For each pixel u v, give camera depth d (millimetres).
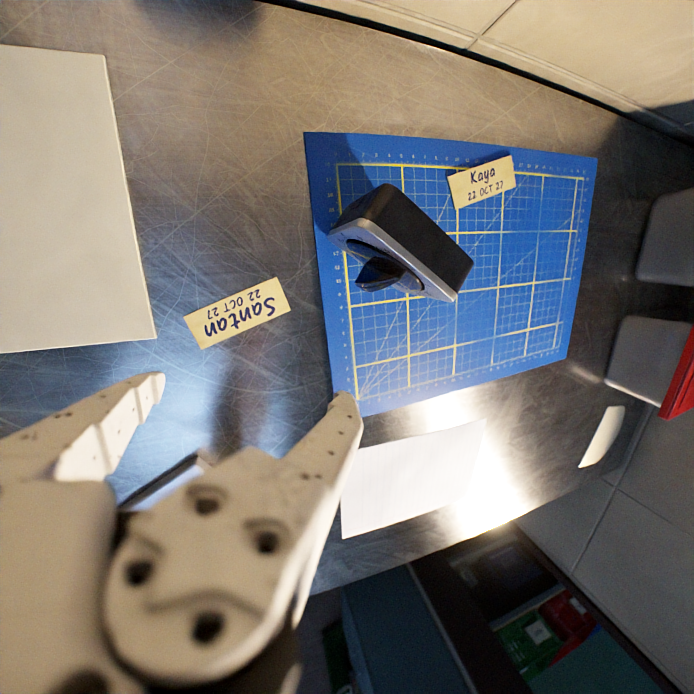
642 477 461
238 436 216
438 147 189
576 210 249
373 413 246
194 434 203
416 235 132
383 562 335
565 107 212
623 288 317
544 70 191
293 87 152
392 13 148
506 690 965
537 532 696
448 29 160
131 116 133
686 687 401
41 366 156
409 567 1557
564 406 352
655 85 195
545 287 267
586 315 307
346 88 161
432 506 325
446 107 183
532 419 335
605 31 151
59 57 114
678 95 204
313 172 170
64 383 163
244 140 154
